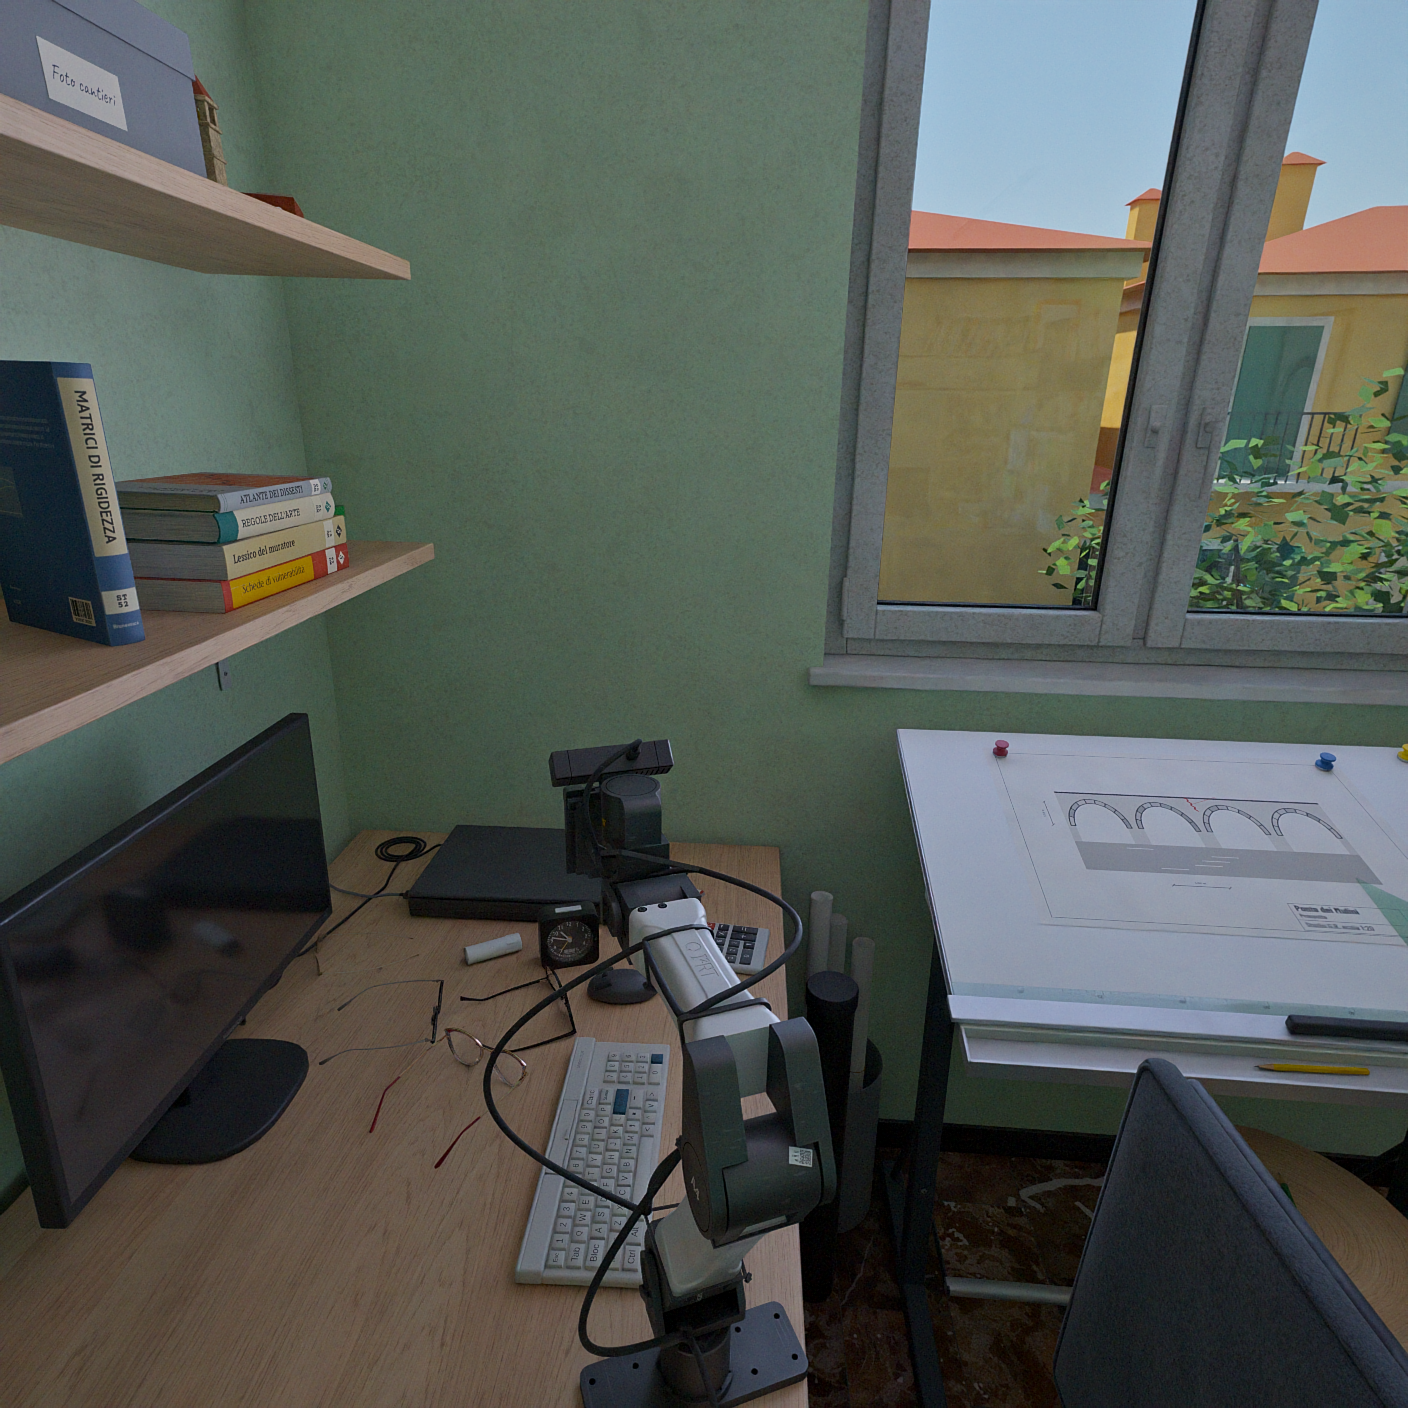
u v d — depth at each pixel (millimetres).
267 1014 1305
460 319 1553
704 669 1727
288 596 1046
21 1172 1069
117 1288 917
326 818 1774
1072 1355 966
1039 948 1245
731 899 1619
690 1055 601
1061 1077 1095
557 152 1466
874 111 1506
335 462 1643
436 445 1623
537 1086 1176
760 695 1737
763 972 678
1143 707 1702
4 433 816
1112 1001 1174
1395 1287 1061
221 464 1391
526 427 1603
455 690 1770
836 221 1474
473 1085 1176
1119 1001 1174
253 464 1478
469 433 1613
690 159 1458
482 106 1453
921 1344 1580
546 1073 1198
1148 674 1705
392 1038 1259
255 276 1472
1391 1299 1047
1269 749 1629
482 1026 1285
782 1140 615
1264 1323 698
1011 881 1351
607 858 884
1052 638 1743
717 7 1394
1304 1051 1120
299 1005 1324
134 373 1198
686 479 1616
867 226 1558
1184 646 1734
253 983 1156
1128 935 1266
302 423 1624
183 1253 952
